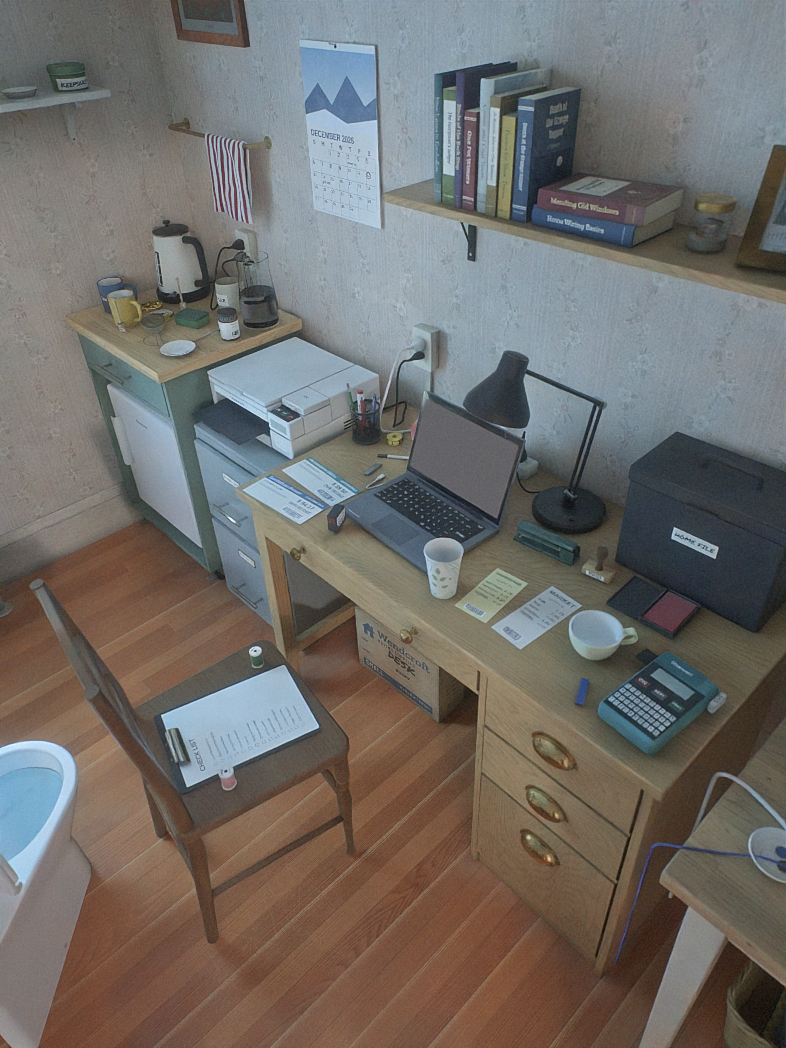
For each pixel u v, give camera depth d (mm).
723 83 1261
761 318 1381
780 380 1405
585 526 1703
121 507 2983
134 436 2636
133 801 2065
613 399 1697
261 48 2040
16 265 2368
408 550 1662
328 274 2258
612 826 1376
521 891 1775
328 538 1727
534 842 1588
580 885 1553
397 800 2035
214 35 2132
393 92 1774
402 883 1859
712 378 1501
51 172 2326
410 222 1916
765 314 1373
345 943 1756
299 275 2369
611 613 1506
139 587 2749
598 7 1354
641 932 1753
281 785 1576
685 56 1285
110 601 2696
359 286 2176
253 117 2192
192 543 2747
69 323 2496
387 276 2069
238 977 1709
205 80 2282
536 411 1885
